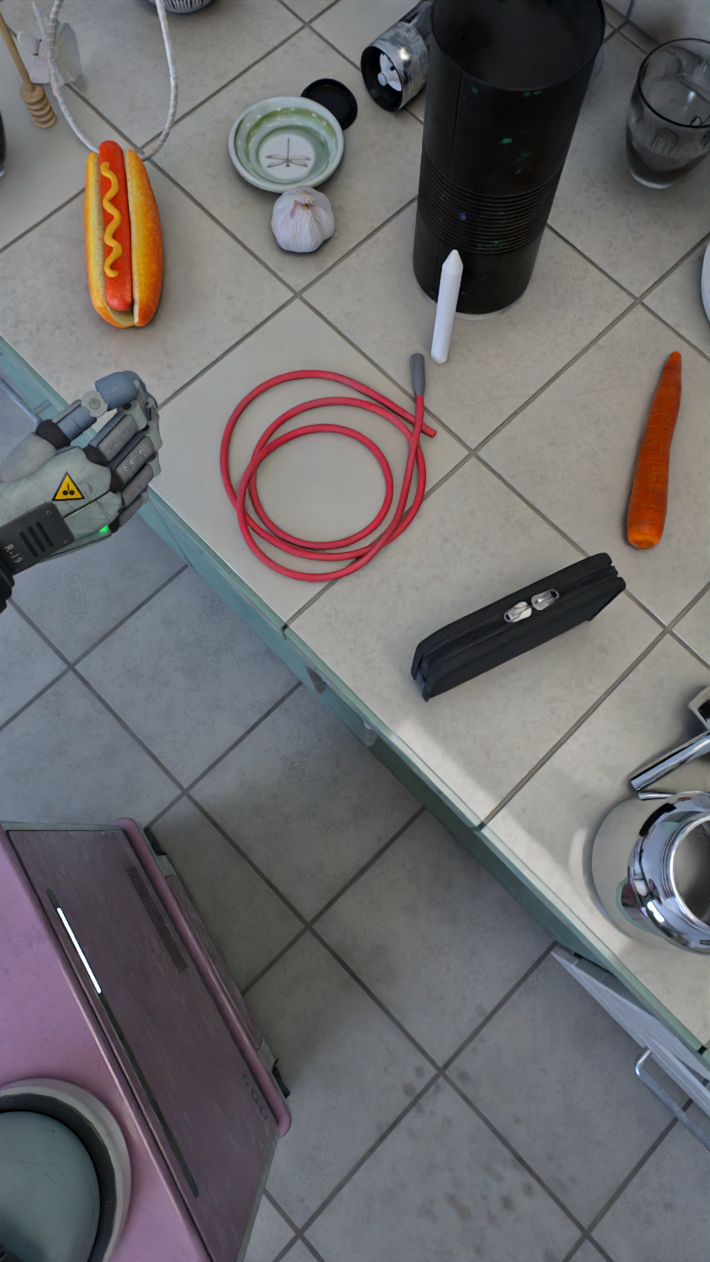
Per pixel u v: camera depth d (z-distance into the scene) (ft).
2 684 4.769
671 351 2.046
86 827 3.470
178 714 4.744
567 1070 4.301
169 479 1.929
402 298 2.070
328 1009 4.353
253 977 4.387
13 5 2.281
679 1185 4.178
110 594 4.922
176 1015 3.184
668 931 1.445
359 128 2.205
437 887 4.525
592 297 2.082
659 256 2.118
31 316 2.035
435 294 2.016
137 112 2.202
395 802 4.640
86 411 1.390
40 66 2.095
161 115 2.201
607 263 2.110
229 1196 2.709
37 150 2.163
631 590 1.881
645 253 2.120
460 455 1.960
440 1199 4.138
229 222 2.119
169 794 4.626
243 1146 3.080
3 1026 2.448
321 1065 4.283
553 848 1.729
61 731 4.705
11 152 2.159
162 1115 2.558
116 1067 2.440
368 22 2.297
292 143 2.153
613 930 1.688
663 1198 4.162
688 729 1.800
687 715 1.808
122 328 2.031
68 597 4.912
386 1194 4.139
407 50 2.080
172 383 1.995
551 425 1.986
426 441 1.968
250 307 2.054
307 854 4.557
